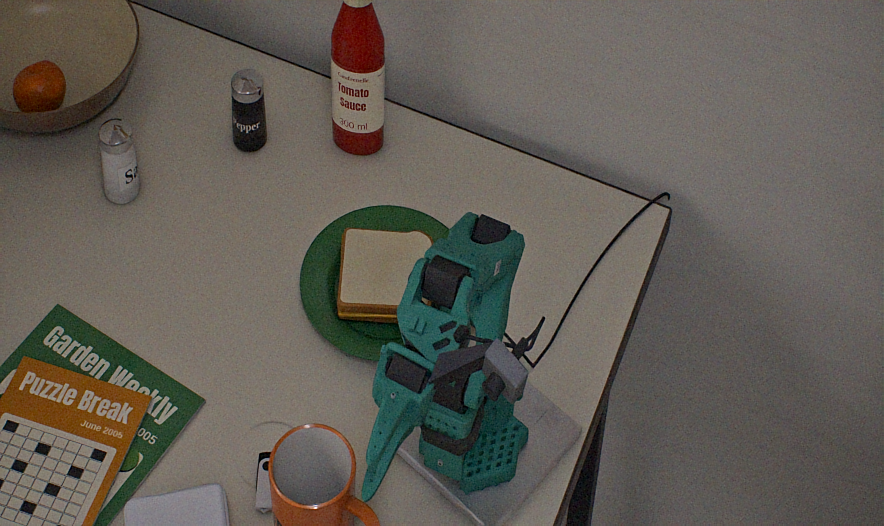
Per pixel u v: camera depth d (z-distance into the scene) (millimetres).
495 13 1701
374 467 1198
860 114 1567
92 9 1831
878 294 1684
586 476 1918
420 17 1751
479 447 1446
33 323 1560
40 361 1518
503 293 1364
